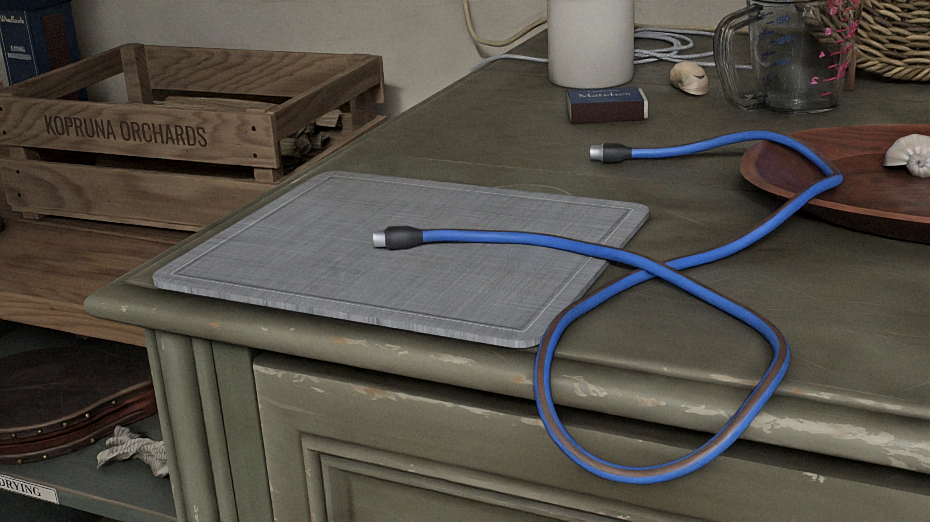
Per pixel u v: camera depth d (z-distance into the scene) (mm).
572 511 540
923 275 563
